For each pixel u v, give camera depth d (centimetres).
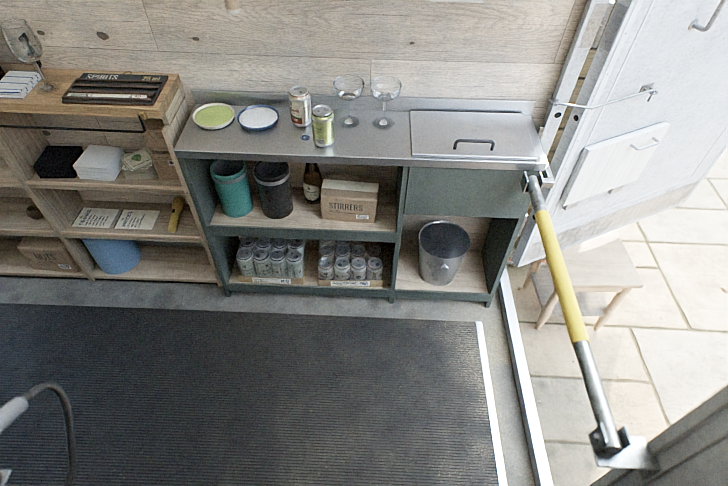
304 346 185.3
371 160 141.1
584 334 104.0
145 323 191.7
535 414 163.9
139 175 165.1
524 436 163.9
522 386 170.5
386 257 206.3
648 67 145.7
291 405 169.7
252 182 184.7
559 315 232.2
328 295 201.8
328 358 182.0
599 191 182.5
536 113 156.5
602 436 89.3
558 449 205.1
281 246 189.7
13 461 157.4
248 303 198.7
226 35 141.3
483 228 198.5
